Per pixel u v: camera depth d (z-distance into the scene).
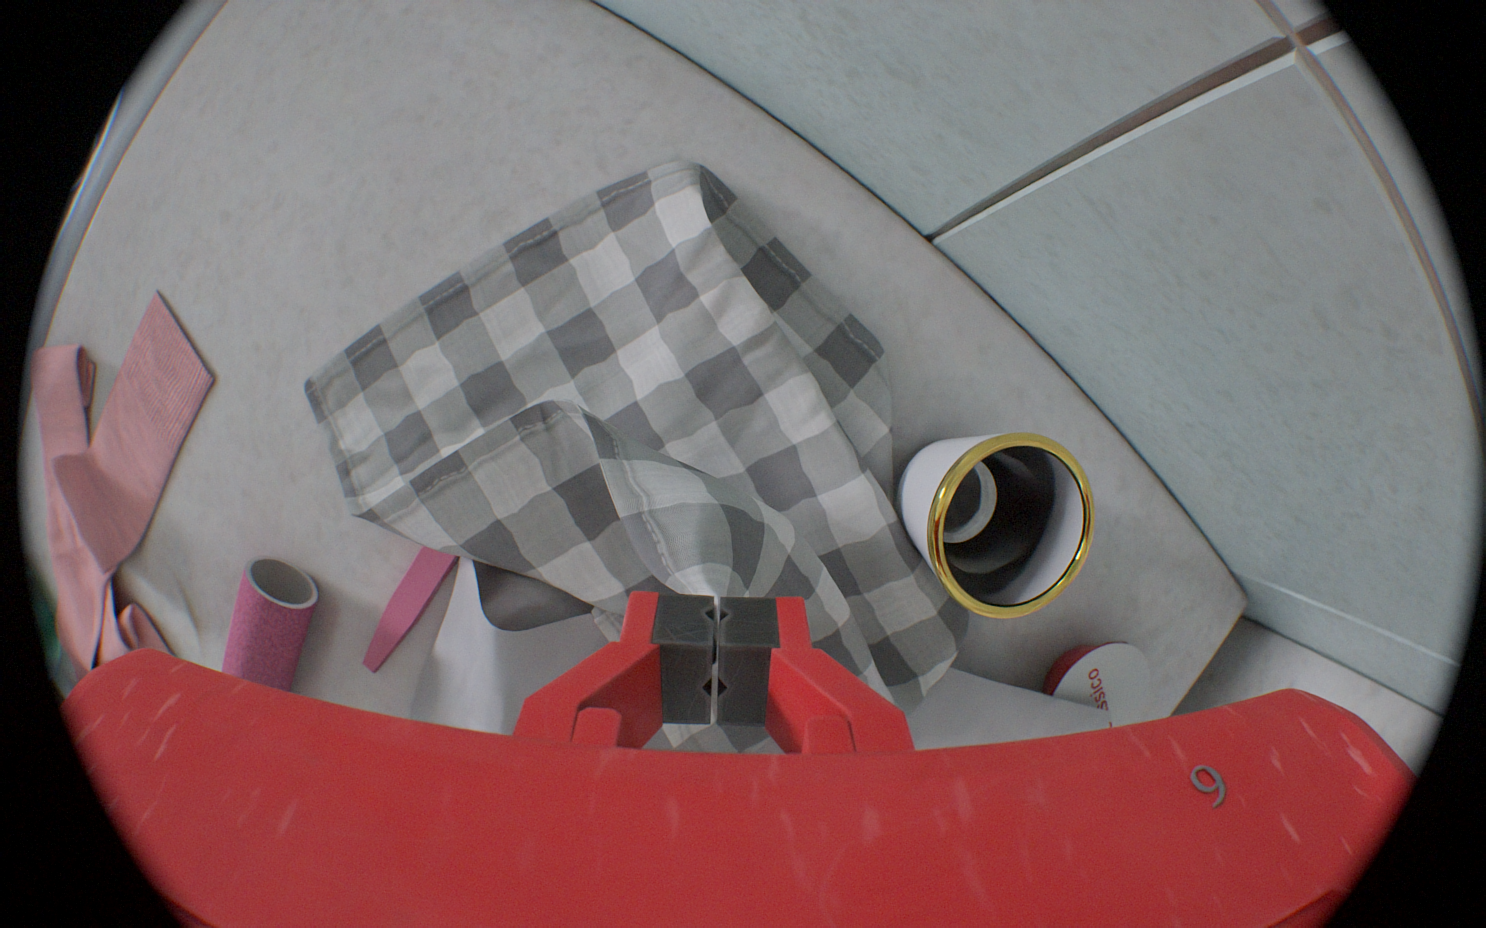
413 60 0.185
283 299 0.193
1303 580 0.178
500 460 0.173
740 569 0.138
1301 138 0.061
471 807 0.056
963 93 0.124
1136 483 0.226
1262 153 0.072
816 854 0.055
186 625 0.204
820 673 0.094
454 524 0.171
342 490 0.204
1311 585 0.175
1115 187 0.114
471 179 0.194
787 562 0.168
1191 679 0.241
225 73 0.174
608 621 0.186
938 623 0.203
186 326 0.189
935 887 0.051
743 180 0.202
